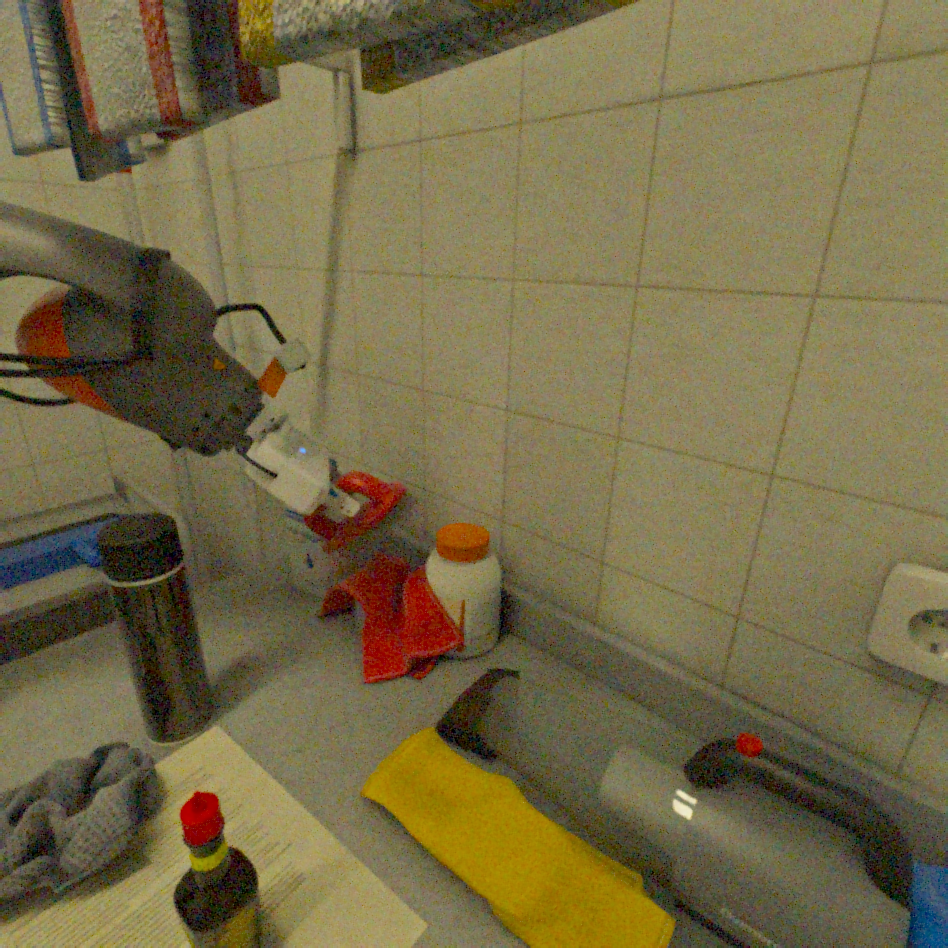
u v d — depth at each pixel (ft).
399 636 2.126
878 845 1.087
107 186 4.072
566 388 1.964
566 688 2.074
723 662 1.826
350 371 2.822
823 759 1.597
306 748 1.793
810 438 1.480
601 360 1.841
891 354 1.317
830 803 1.131
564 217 1.797
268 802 1.610
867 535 1.449
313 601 2.557
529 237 1.906
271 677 2.091
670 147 1.528
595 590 2.113
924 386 1.291
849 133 1.264
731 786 1.308
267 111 2.726
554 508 2.145
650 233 1.625
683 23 1.430
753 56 1.348
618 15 1.530
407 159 2.190
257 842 1.500
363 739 1.832
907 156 1.209
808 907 1.119
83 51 0.911
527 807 1.472
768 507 1.600
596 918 1.259
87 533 3.837
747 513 1.646
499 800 1.490
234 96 0.847
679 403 1.699
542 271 1.906
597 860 1.380
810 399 1.457
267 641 2.285
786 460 1.535
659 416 1.754
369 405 2.788
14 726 1.848
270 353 3.330
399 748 1.709
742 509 1.653
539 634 2.262
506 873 1.333
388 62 0.631
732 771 1.246
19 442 4.084
